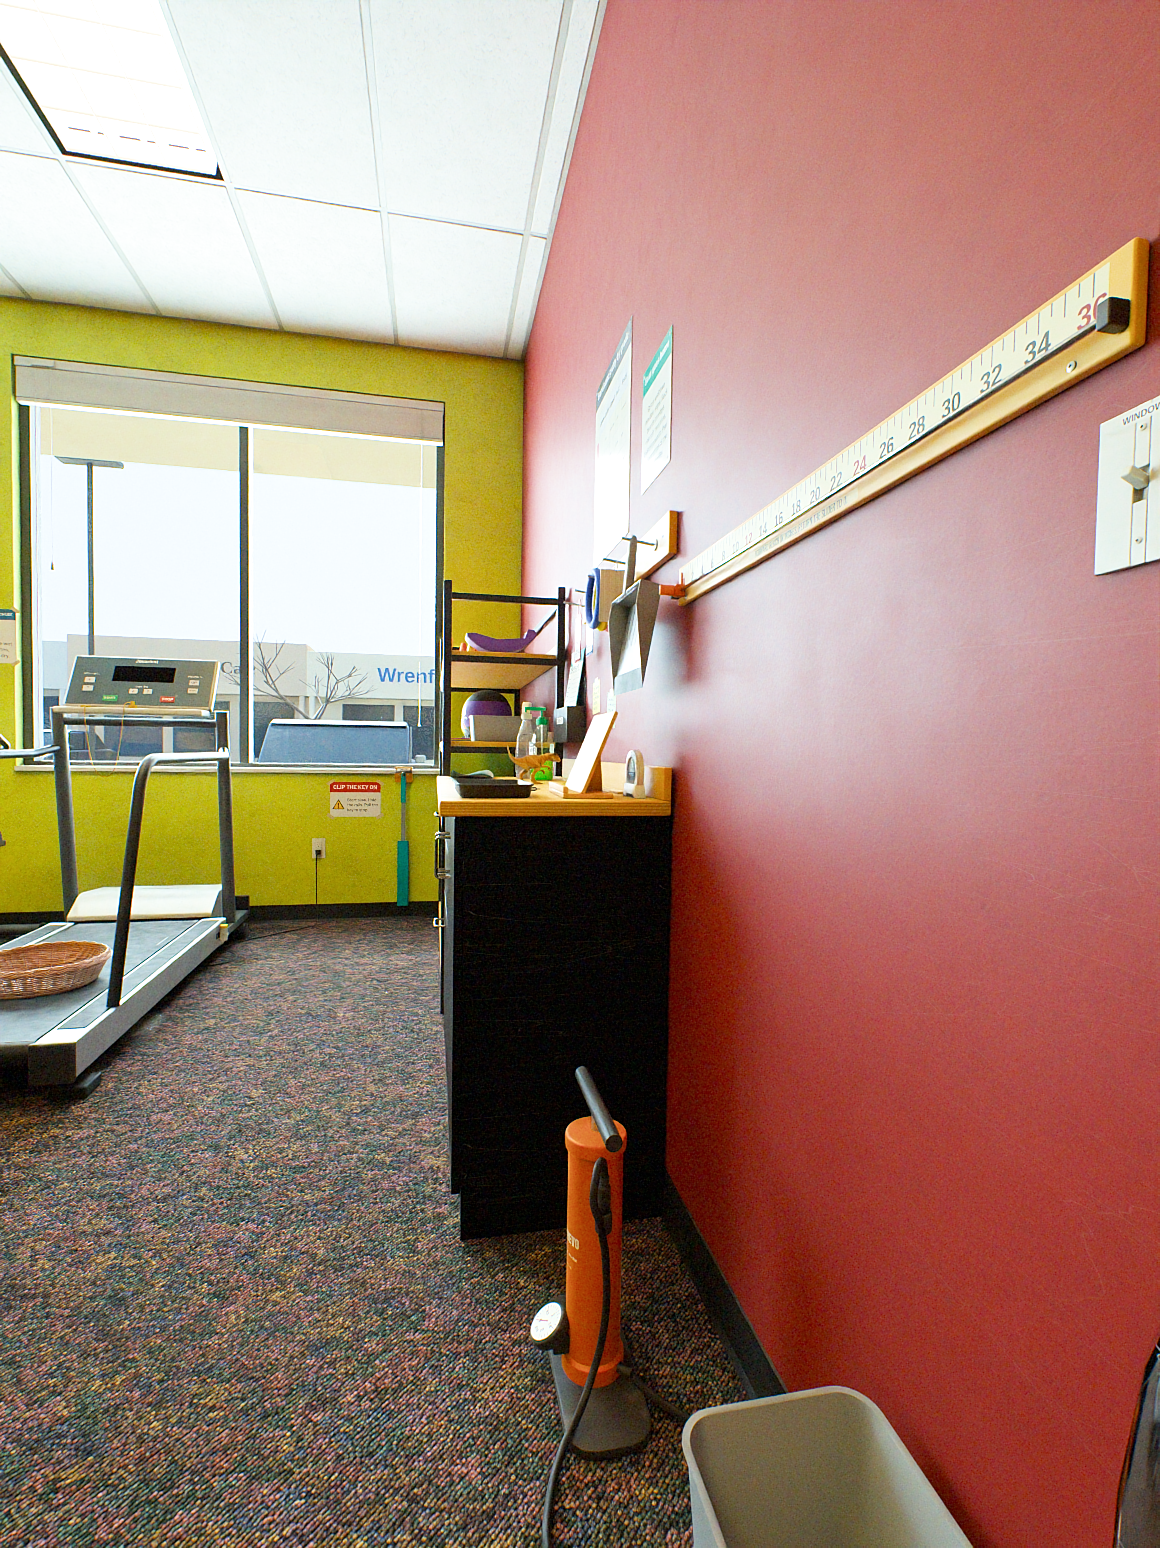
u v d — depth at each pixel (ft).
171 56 7.899
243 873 13.275
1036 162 2.019
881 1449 2.453
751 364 3.840
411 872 13.889
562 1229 4.962
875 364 2.754
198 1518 3.075
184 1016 8.732
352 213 10.106
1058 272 1.945
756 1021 3.720
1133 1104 1.719
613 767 6.347
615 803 4.892
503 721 9.108
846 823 2.923
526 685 13.146
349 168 9.323
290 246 10.794
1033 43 2.033
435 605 14.012
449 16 7.364
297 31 7.545
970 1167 2.237
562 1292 4.386
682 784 4.855
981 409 2.154
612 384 6.845
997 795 2.141
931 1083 2.414
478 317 12.504
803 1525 2.539
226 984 9.919
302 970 10.588
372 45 7.701
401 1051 7.823
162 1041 7.989
